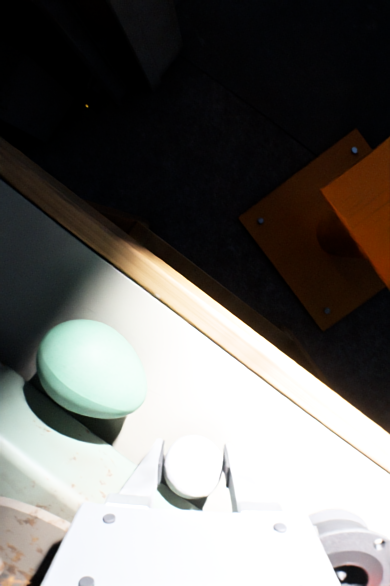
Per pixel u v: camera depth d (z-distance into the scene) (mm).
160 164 1069
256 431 256
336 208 416
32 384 267
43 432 217
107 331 220
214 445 243
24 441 200
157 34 848
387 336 1075
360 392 1104
